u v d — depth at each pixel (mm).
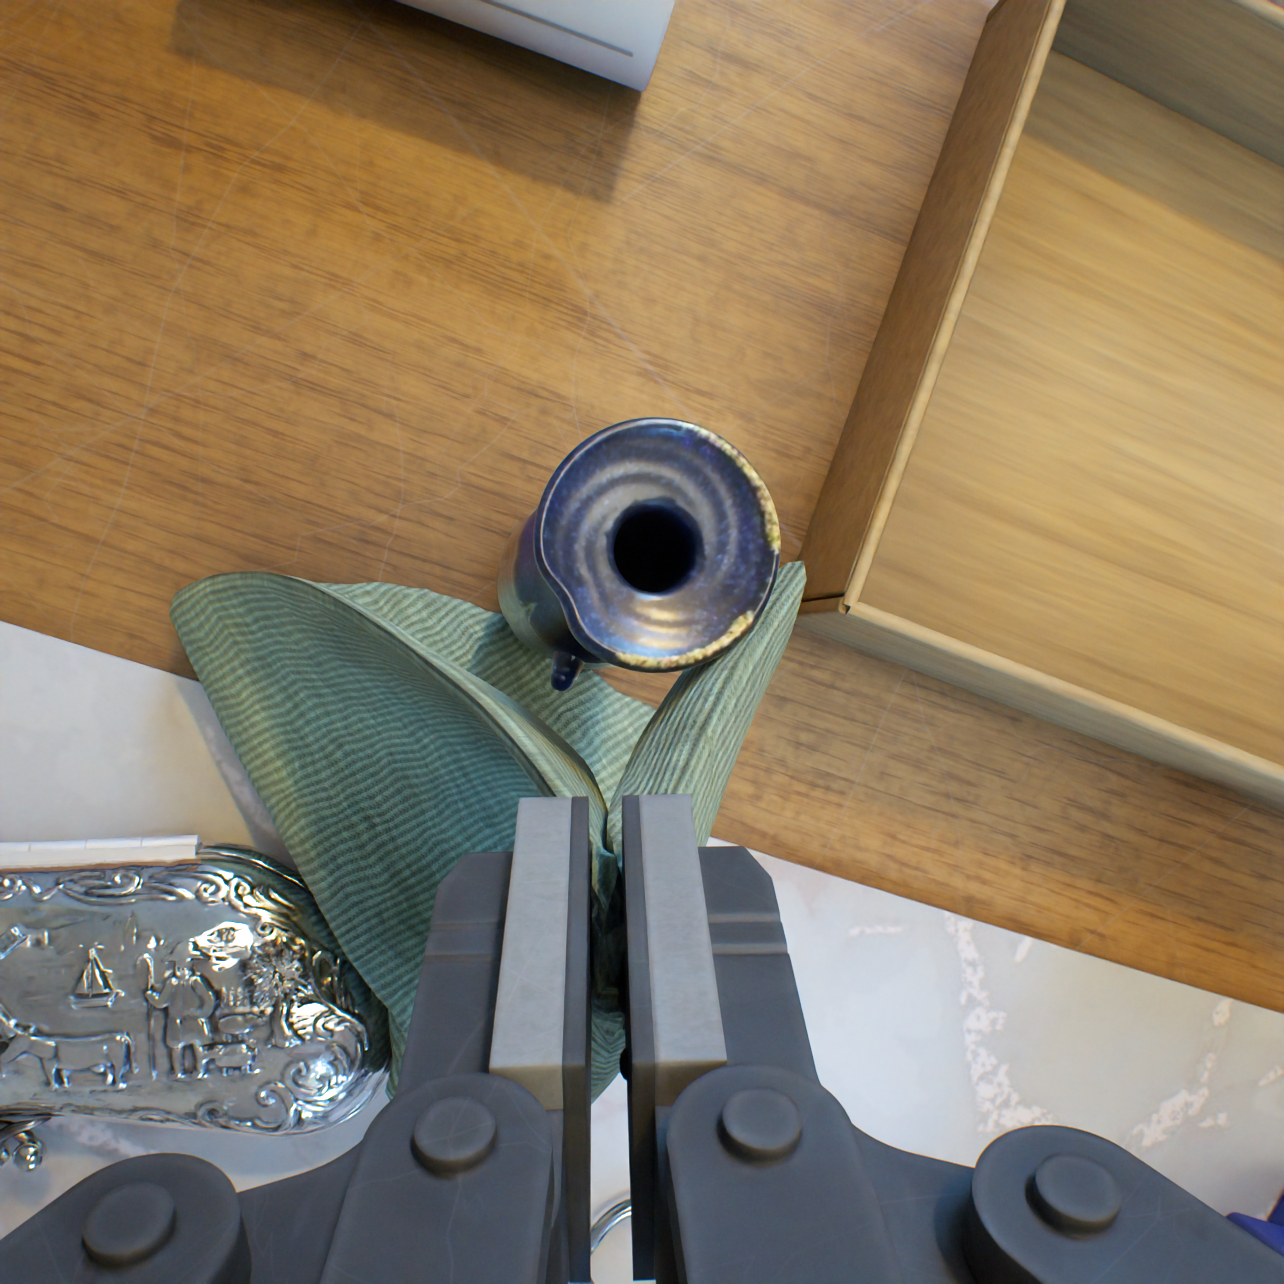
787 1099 75
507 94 271
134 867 237
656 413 278
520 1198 70
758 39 281
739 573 146
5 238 253
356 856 242
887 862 289
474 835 251
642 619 144
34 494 255
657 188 277
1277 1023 305
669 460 144
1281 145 293
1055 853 297
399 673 220
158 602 259
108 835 255
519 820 107
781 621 150
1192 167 297
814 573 265
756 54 281
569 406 274
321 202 264
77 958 229
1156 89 291
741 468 144
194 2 259
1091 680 293
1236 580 300
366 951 236
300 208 263
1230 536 300
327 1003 239
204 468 261
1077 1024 295
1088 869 298
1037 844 296
